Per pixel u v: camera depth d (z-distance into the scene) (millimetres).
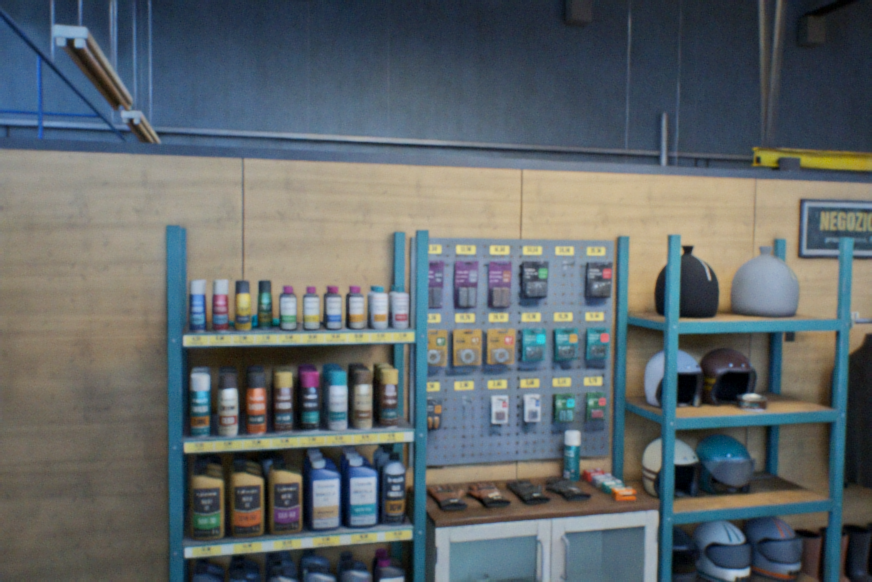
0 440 2725
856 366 3348
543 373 3214
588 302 3264
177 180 2823
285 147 10567
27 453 2750
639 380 3346
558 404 3192
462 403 3129
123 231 2787
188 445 2491
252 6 10351
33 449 2754
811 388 3573
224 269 2883
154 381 2844
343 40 10679
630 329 3321
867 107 12914
